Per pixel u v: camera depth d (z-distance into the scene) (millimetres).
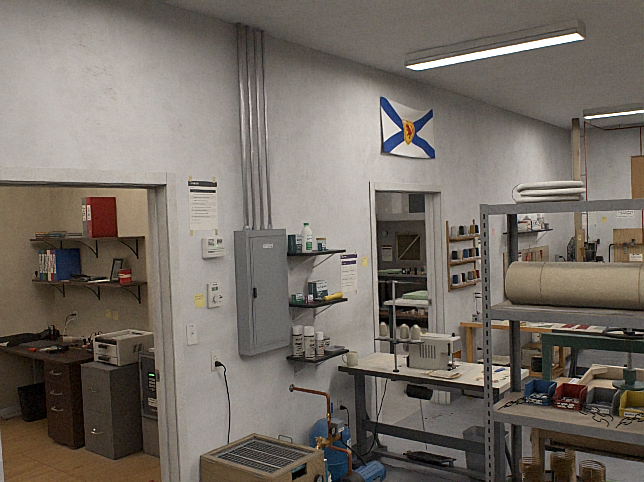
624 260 8842
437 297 5919
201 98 3535
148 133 3245
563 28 3887
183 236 3426
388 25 3873
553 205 2438
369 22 3800
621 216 8851
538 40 3997
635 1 3529
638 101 6903
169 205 3335
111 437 4806
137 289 5536
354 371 4380
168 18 3350
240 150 3779
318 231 4382
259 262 3750
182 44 3426
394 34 4071
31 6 2741
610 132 8886
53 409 5121
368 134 4897
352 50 4431
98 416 4901
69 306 6245
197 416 3493
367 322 4865
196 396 3489
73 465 4719
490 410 2637
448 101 6019
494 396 3884
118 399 4839
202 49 3542
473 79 5526
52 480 4442
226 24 3692
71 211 6134
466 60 4462
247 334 3698
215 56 3621
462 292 6230
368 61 4763
